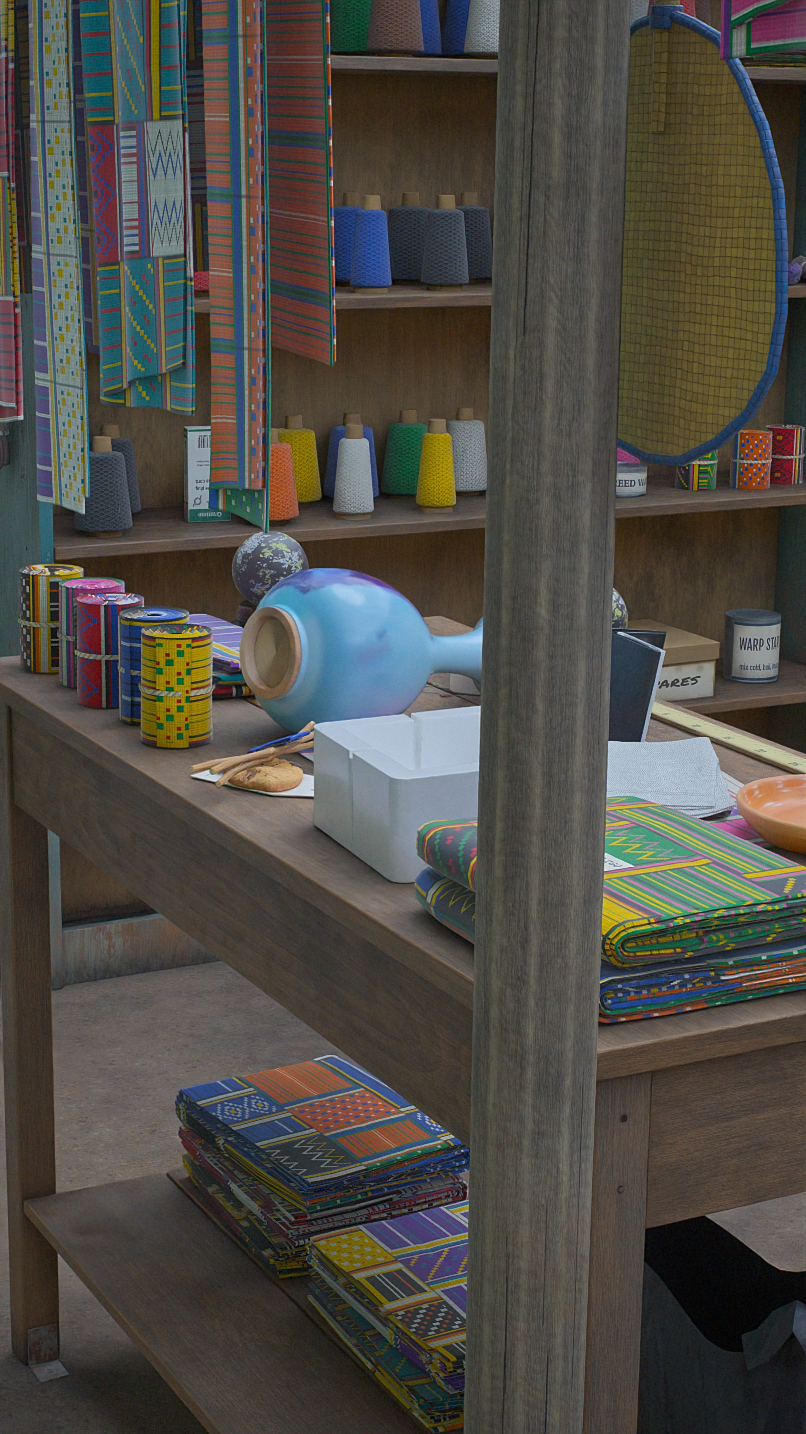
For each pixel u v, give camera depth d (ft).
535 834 4.197
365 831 5.906
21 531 11.957
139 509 12.624
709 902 4.968
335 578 6.947
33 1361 8.578
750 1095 5.071
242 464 5.214
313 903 5.807
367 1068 5.829
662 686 13.788
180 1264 7.957
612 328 4.038
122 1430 8.176
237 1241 8.130
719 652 15.000
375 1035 5.771
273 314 5.303
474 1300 4.491
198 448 12.452
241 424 5.194
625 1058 4.785
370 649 6.867
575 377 4.015
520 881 4.229
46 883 8.203
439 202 12.642
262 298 5.020
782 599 15.033
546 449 4.037
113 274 5.804
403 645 6.955
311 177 5.072
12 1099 8.371
